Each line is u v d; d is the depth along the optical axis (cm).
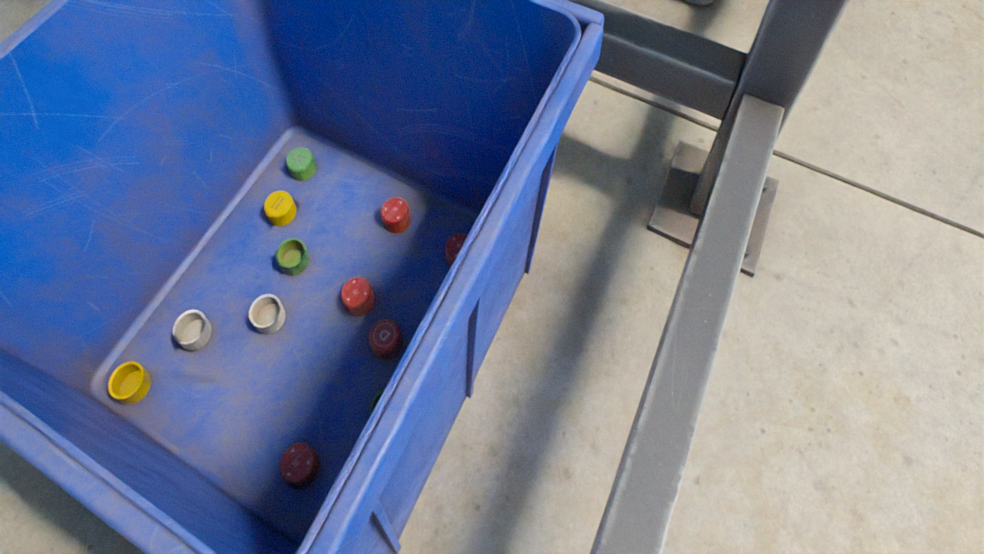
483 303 43.9
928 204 63.8
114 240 52.5
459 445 52.1
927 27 77.0
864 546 48.0
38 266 47.1
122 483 27.1
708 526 48.8
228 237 62.0
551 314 58.1
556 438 52.3
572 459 51.5
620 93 72.8
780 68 46.6
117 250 53.1
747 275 59.8
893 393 54.0
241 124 62.1
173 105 54.0
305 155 65.1
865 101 71.0
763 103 48.9
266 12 58.5
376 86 57.7
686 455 35.5
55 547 48.5
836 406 53.5
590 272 60.2
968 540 48.1
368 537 36.6
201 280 59.6
